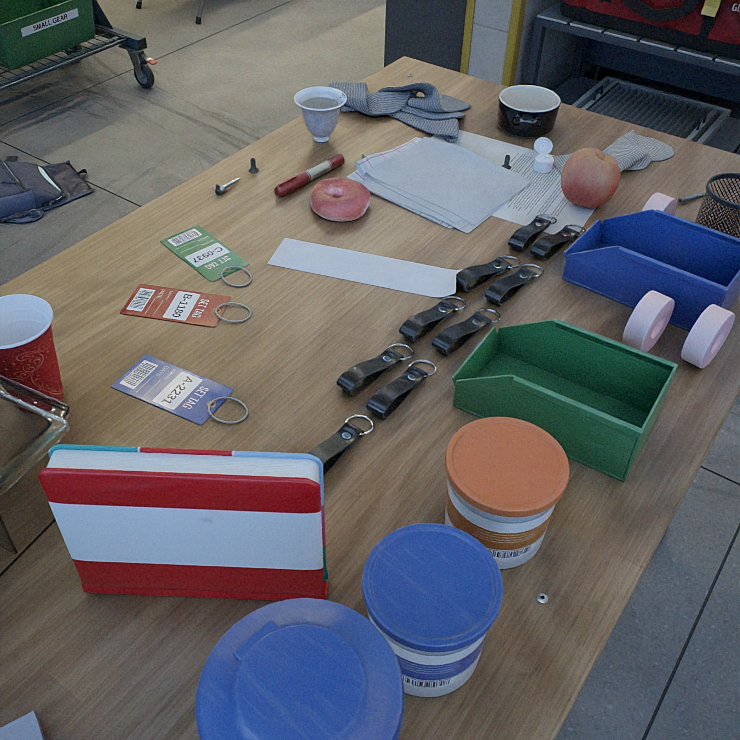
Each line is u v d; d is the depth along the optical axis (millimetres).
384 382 882
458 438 696
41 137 3049
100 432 821
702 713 1496
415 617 573
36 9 3267
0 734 585
